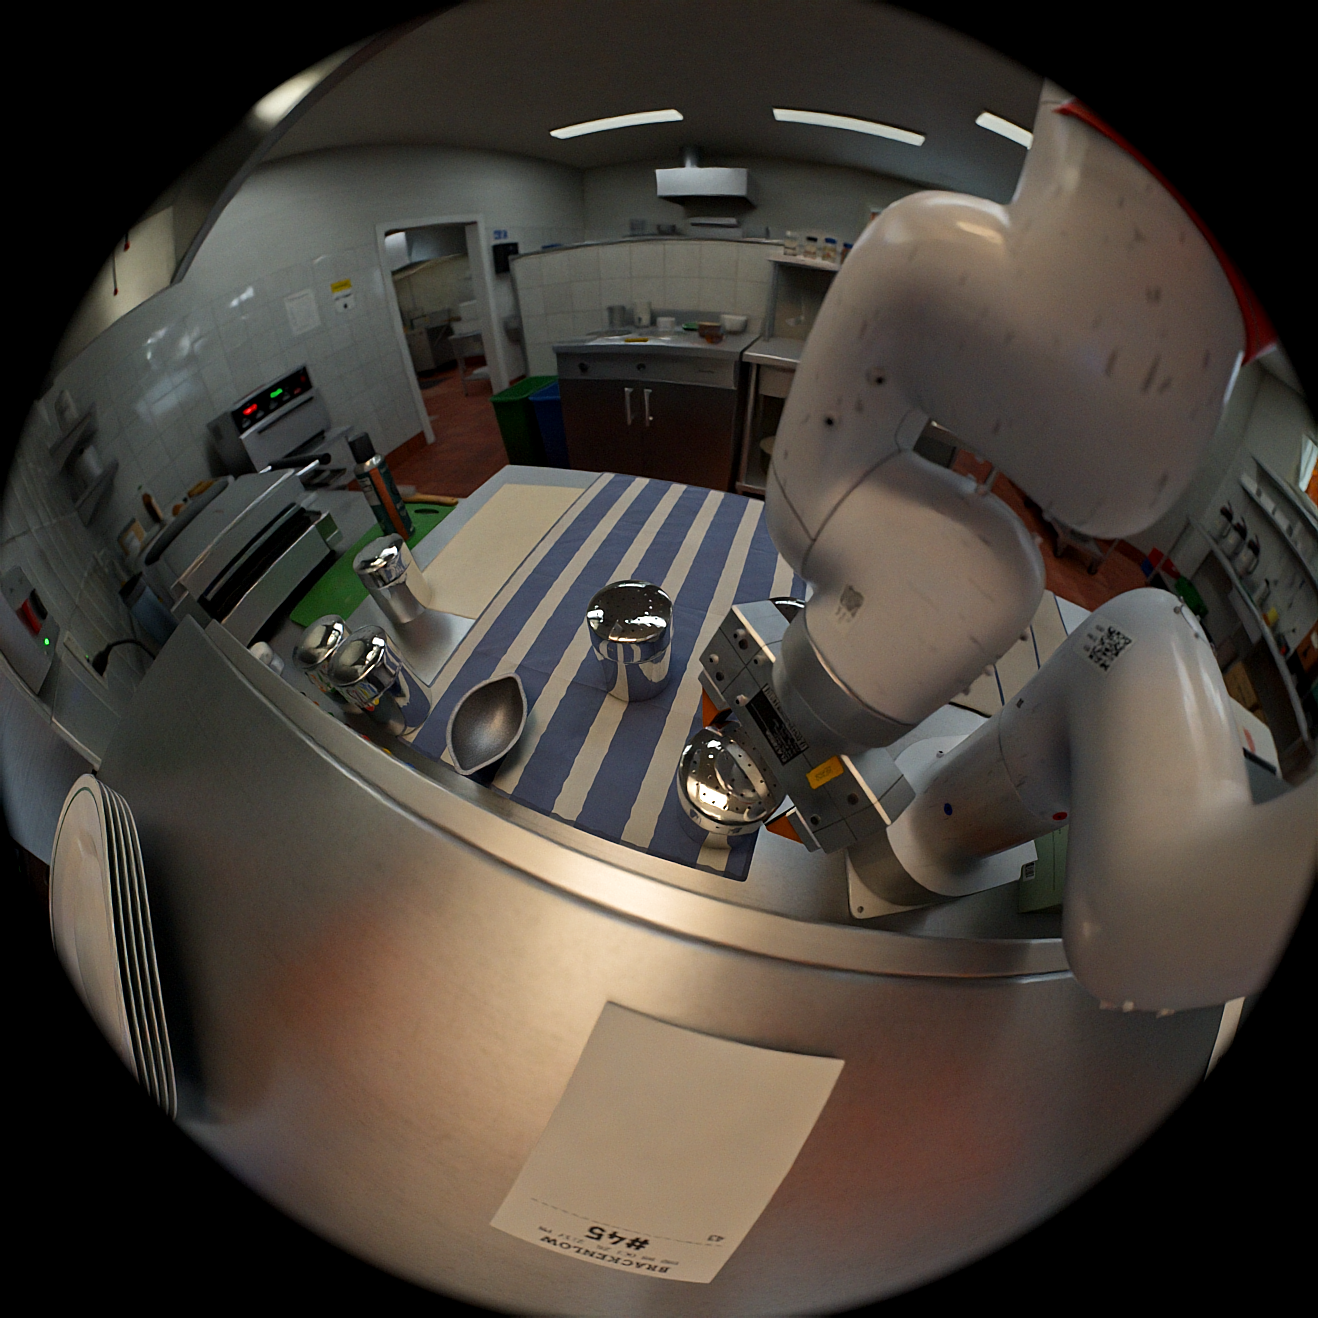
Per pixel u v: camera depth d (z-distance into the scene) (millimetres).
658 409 1678
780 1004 93
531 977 97
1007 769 148
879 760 178
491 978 96
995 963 90
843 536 129
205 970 58
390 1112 52
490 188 1925
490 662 399
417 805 133
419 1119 54
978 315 54
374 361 2098
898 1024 82
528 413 2098
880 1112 61
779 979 98
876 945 103
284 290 1067
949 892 194
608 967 101
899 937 104
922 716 140
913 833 220
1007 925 223
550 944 105
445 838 125
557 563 494
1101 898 53
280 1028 59
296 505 561
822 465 122
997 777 154
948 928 234
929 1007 84
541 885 118
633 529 537
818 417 111
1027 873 239
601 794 318
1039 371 50
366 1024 75
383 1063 66
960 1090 58
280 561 546
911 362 80
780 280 1480
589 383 1654
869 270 69
